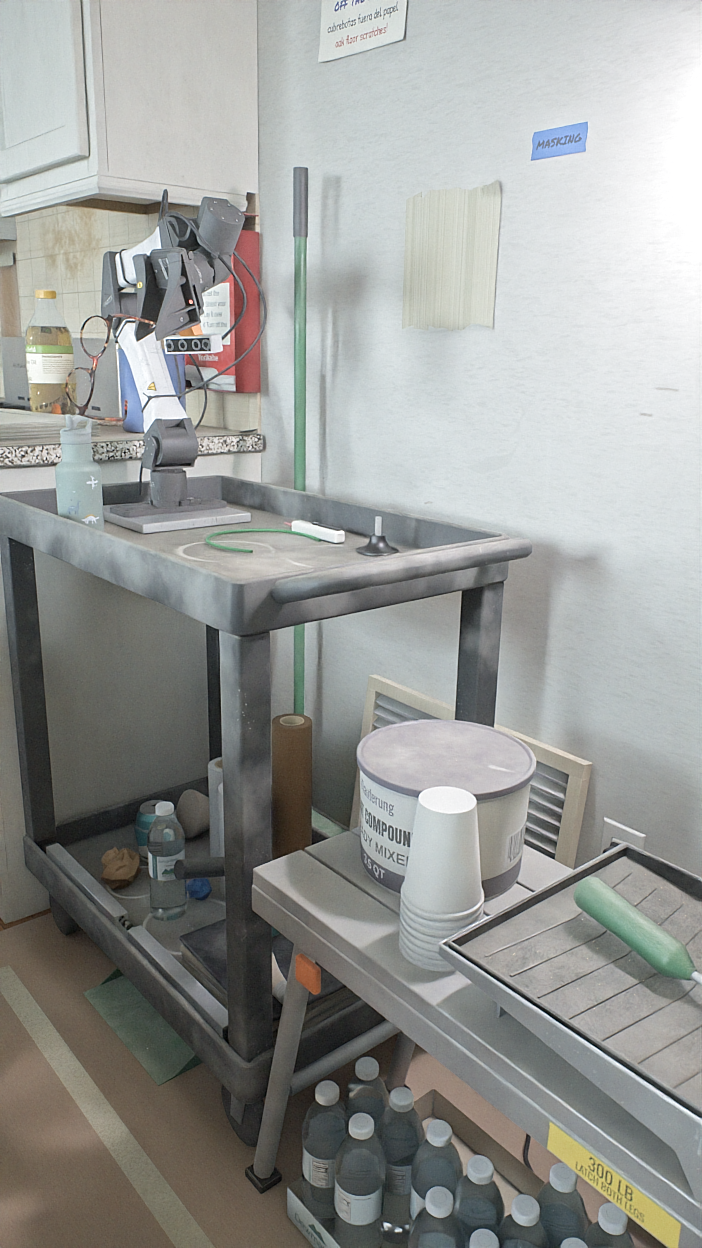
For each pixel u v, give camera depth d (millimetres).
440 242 1452
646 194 1177
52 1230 1179
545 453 1367
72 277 2447
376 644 1744
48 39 1598
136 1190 1236
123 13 1549
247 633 1024
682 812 1290
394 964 916
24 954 1709
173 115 1643
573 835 1409
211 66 1667
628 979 832
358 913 998
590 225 1246
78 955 1709
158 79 1612
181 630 1903
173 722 1943
